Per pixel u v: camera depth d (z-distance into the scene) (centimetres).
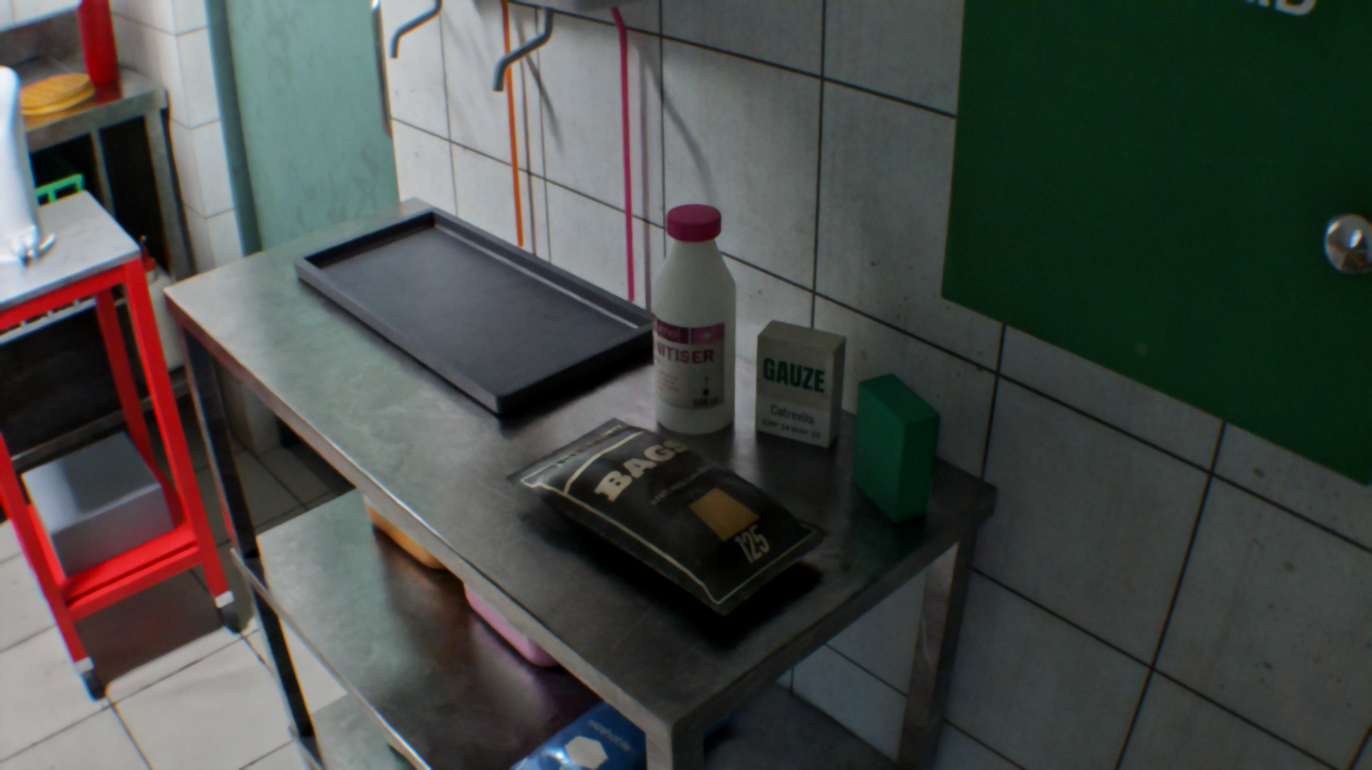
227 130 222.2
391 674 133.1
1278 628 80.2
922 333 97.6
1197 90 58.0
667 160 113.5
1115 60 61.1
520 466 100.1
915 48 86.8
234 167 226.7
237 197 229.9
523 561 89.2
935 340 96.8
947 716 113.1
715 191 110.1
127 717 188.2
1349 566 73.8
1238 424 63.6
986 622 104.3
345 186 195.3
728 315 98.9
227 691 195.7
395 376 113.1
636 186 118.6
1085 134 64.5
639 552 86.2
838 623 85.4
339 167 194.6
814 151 98.9
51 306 162.0
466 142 139.8
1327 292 56.3
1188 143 59.7
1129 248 65.2
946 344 96.0
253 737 186.6
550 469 93.1
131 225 280.3
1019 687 103.9
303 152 204.2
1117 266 66.3
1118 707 95.5
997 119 68.8
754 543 85.9
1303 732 81.0
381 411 107.7
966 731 111.7
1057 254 69.3
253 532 150.5
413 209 149.7
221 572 203.2
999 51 66.7
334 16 177.1
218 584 203.6
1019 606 100.4
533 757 119.1
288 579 147.4
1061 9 62.4
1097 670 95.9
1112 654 94.0
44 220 182.2
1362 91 50.6
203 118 219.3
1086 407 87.5
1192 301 63.2
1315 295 57.0
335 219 203.3
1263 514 78.3
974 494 96.0
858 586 86.5
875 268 98.8
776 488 97.2
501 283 129.4
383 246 138.8
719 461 100.6
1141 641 91.1
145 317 174.5
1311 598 77.1
